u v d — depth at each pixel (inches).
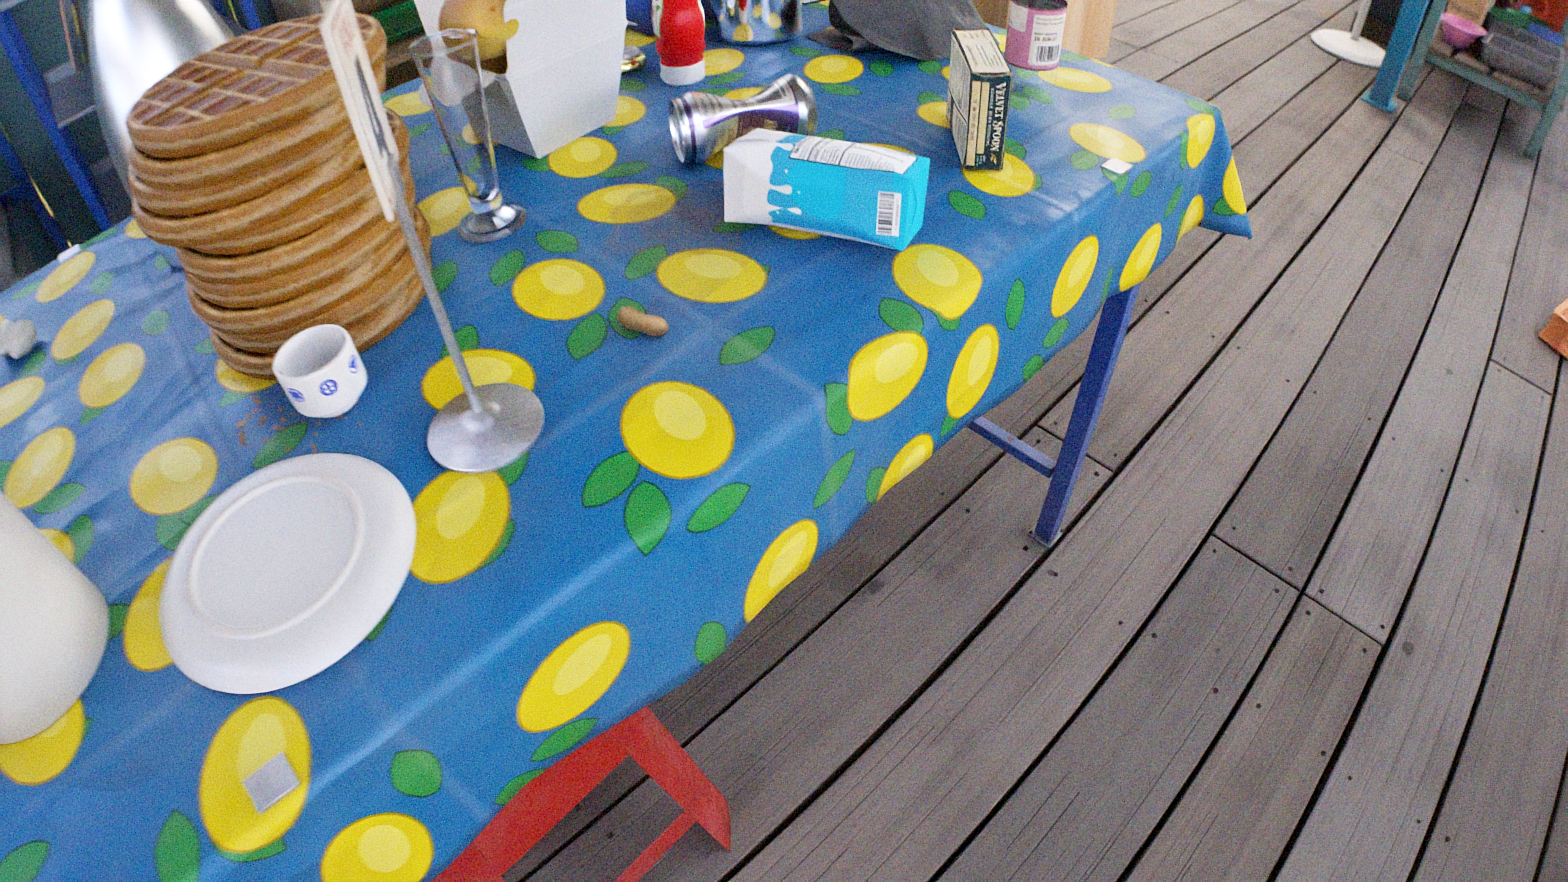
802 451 19.30
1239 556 50.50
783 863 38.57
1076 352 63.80
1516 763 39.19
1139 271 30.93
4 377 20.45
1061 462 46.49
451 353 16.59
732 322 20.85
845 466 21.14
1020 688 44.92
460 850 16.42
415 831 15.04
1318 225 78.65
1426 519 51.94
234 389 19.62
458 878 24.74
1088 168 26.40
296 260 17.94
